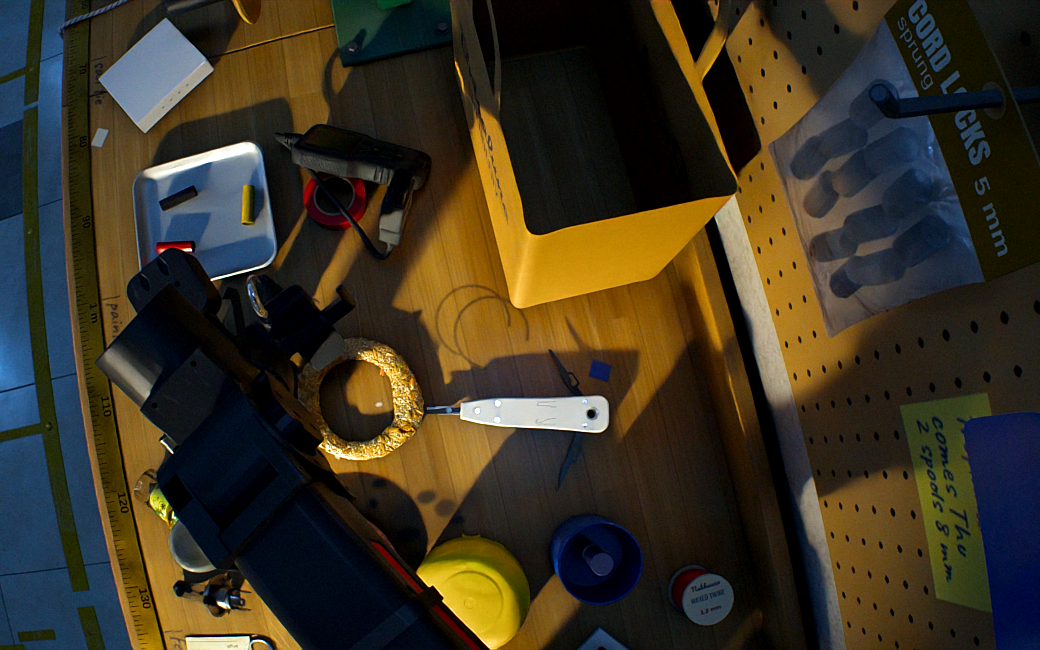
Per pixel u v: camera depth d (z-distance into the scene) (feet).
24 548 4.839
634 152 2.298
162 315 1.163
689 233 1.851
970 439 0.806
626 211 2.421
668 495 2.253
